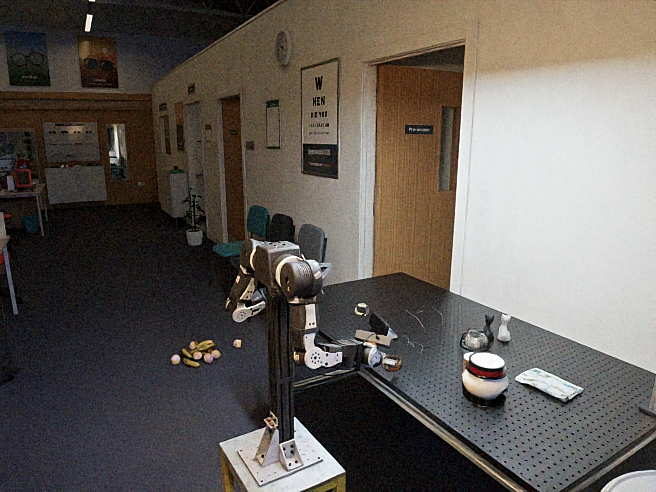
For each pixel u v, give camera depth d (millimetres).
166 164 9707
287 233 4092
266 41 4365
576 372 1570
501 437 1228
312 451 1583
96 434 2389
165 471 2131
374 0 2829
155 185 11026
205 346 3277
